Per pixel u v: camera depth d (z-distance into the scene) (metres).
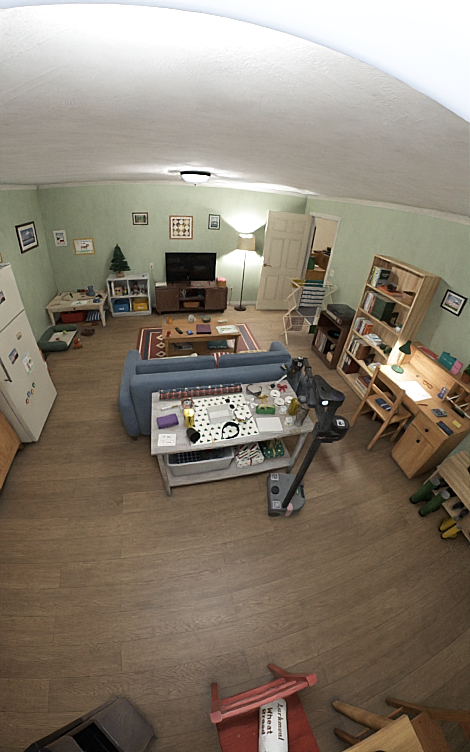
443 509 1.944
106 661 0.991
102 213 3.854
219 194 4.173
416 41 0.142
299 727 0.624
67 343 3.659
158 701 0.866
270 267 4.923
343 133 0.646
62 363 3.327
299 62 0.310
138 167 1.995
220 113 0.611
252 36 0.254
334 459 2.443
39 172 1.802
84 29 0.219
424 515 1.878
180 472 1.958
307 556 1.661
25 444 2.173
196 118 0.665
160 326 4.462
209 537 1.748
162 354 3.734
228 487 2.126
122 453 2.291
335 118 0.538
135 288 4.544
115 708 0.699
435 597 1.335
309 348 4.263
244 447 2.071
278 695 0.554
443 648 1.046
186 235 4.446
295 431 1.818
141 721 0.732
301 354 4.080
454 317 2.137
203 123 0.716
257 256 5.028
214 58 0.321
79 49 0.264
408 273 2.612
